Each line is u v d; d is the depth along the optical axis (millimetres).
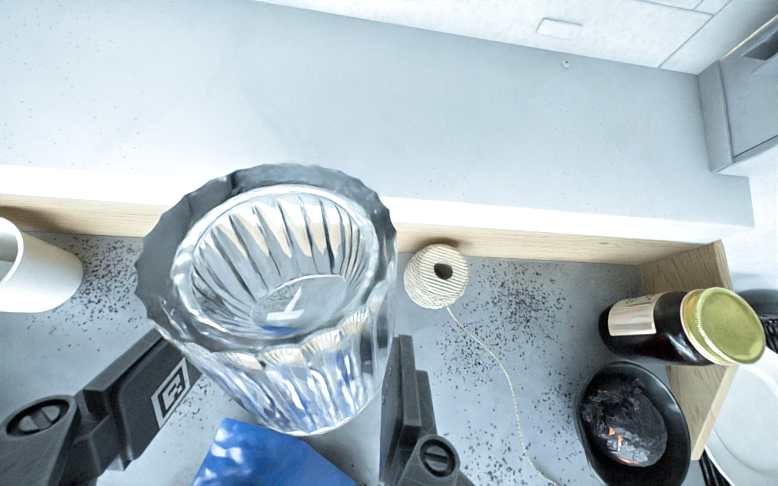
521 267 405
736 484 408
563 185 249
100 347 301
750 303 1008
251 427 287
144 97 208
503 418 337
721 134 267
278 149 217
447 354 351
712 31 250
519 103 254
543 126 254
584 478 329
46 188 214
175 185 208
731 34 253
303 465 272
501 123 248
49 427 65
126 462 84
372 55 239
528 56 262
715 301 287
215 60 219
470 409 335
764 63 219
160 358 89
